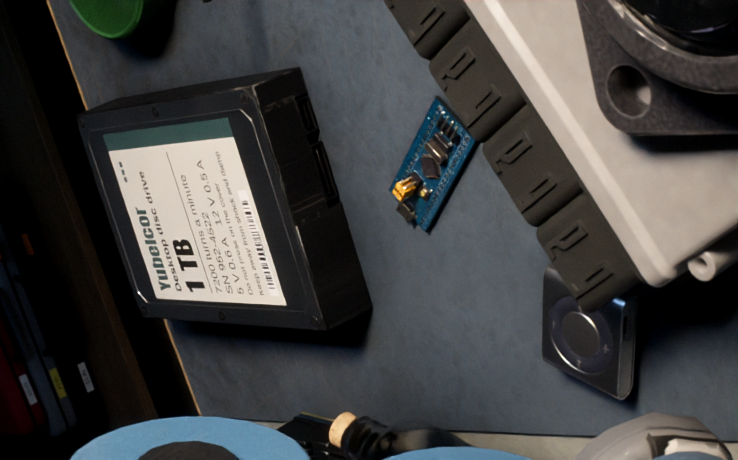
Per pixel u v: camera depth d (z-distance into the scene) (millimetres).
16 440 2489
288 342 655
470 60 435
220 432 140
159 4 618
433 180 532
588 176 413
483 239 527
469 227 530
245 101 566
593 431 517
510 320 531
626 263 416
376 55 536
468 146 511
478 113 441
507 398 549
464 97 445
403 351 590
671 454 165
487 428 565
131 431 141
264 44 587
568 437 532
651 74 368
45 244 2105
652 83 369
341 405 640
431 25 444
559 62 408
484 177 514
